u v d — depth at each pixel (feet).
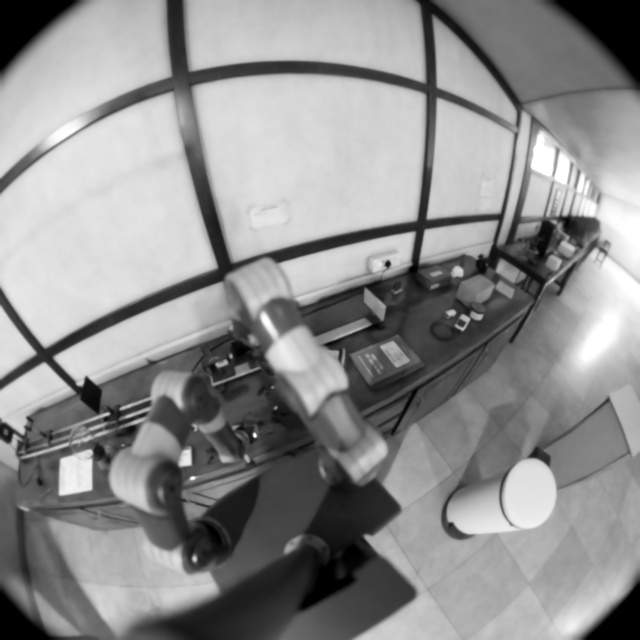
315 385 1.062
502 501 2.110
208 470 2.343
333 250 3.983
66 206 1.616
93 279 2.393
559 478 2.858
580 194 7.672
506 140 3.549
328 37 1.515
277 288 1.088
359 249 4.196
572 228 8.192
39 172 1.083
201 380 1.262
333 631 0.410
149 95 1.329
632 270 10.635
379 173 3.311
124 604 1.676
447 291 4.458
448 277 4.460
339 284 4.477
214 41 1.171
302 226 3.455
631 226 8.825
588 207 10.477
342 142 2.762
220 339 3.909
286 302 1.117
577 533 1.906
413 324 3.844
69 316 2.429
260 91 1.898
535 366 5.907
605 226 12.878
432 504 3.864
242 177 2.610
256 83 1.801
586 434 2.451
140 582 2.346
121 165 1.762
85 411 2.827
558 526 2.373
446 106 2.686
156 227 2.497
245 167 2.536
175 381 1.132
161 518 0.725
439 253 5.231
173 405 1.056
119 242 2.337
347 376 3.220
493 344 4.201
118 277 2.600
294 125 2.376
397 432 4.814
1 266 1.256
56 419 2.619
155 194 2.228
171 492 0.796
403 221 4.166
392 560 3.128
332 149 2.792
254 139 2.327
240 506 1.332
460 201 4.385
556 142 3.978
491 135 3.356
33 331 2.097
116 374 3.484
